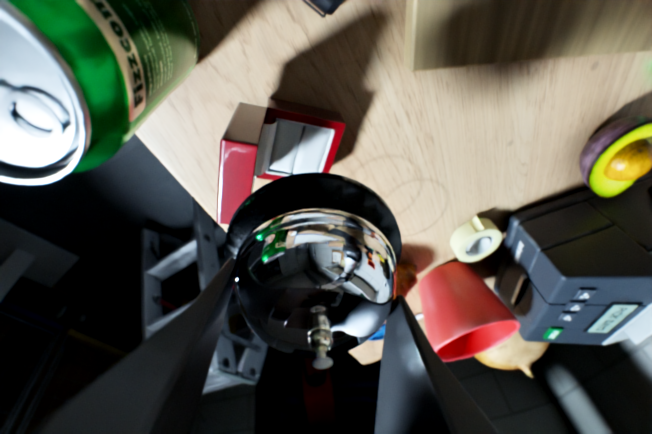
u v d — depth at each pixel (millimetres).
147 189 1224
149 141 191
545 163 253
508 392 1145
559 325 288
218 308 87
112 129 77
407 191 257
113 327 2023
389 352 105
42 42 52
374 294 94
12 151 69
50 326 1571
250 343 1036
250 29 153
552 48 164
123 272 1592
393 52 172
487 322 266
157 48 91
